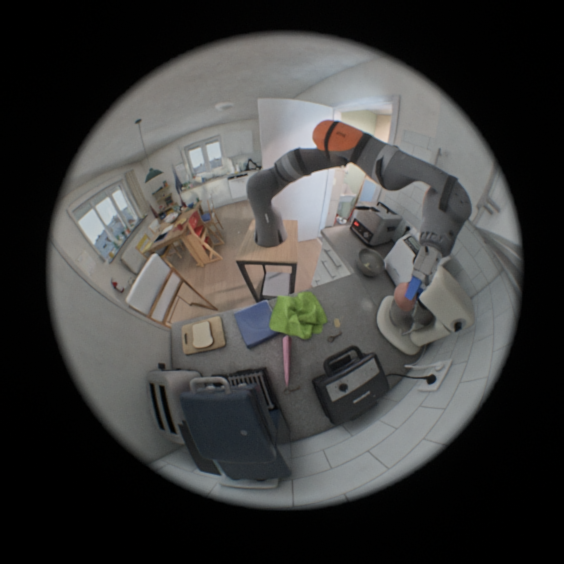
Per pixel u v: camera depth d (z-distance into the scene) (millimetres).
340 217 2627
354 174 1884
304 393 312
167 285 703
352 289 569
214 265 1876
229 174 2684
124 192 1082
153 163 1560
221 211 3115
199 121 1086
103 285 700
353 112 820
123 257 1251
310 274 1739
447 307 169
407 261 454
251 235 882
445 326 189
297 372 365
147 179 762
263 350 418
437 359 182
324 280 1111
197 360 367
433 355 225
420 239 187
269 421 139
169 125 648
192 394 120
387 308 455
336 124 177
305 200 1562
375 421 143
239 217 2786
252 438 79
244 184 3062
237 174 2729
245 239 856
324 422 226
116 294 1003
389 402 191
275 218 685
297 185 1362
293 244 810
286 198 1473
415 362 291
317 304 528
